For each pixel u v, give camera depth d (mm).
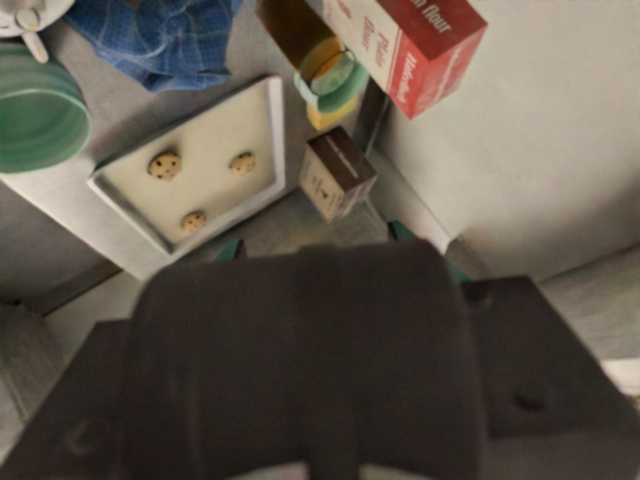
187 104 607
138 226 769
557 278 737
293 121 838
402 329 60
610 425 61
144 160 648
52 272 2526
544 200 710
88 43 434
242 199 995
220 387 60
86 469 66
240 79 631
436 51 461
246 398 59
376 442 58
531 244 797
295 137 901
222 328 63
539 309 85
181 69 492
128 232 811
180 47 471
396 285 65
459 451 58
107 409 76
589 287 556
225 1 477
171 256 977
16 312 2331
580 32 513
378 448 58
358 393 58
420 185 1025
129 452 60
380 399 58
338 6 564
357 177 938
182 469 60
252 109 709
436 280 65
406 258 70
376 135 1076
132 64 484
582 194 638
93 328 98
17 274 2322
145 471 60
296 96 766
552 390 68
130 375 61
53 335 2614
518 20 574
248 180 929
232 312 65
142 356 62
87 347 92
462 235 985
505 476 63
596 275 586
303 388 57
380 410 58
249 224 1162
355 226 1187
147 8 410
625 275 501
